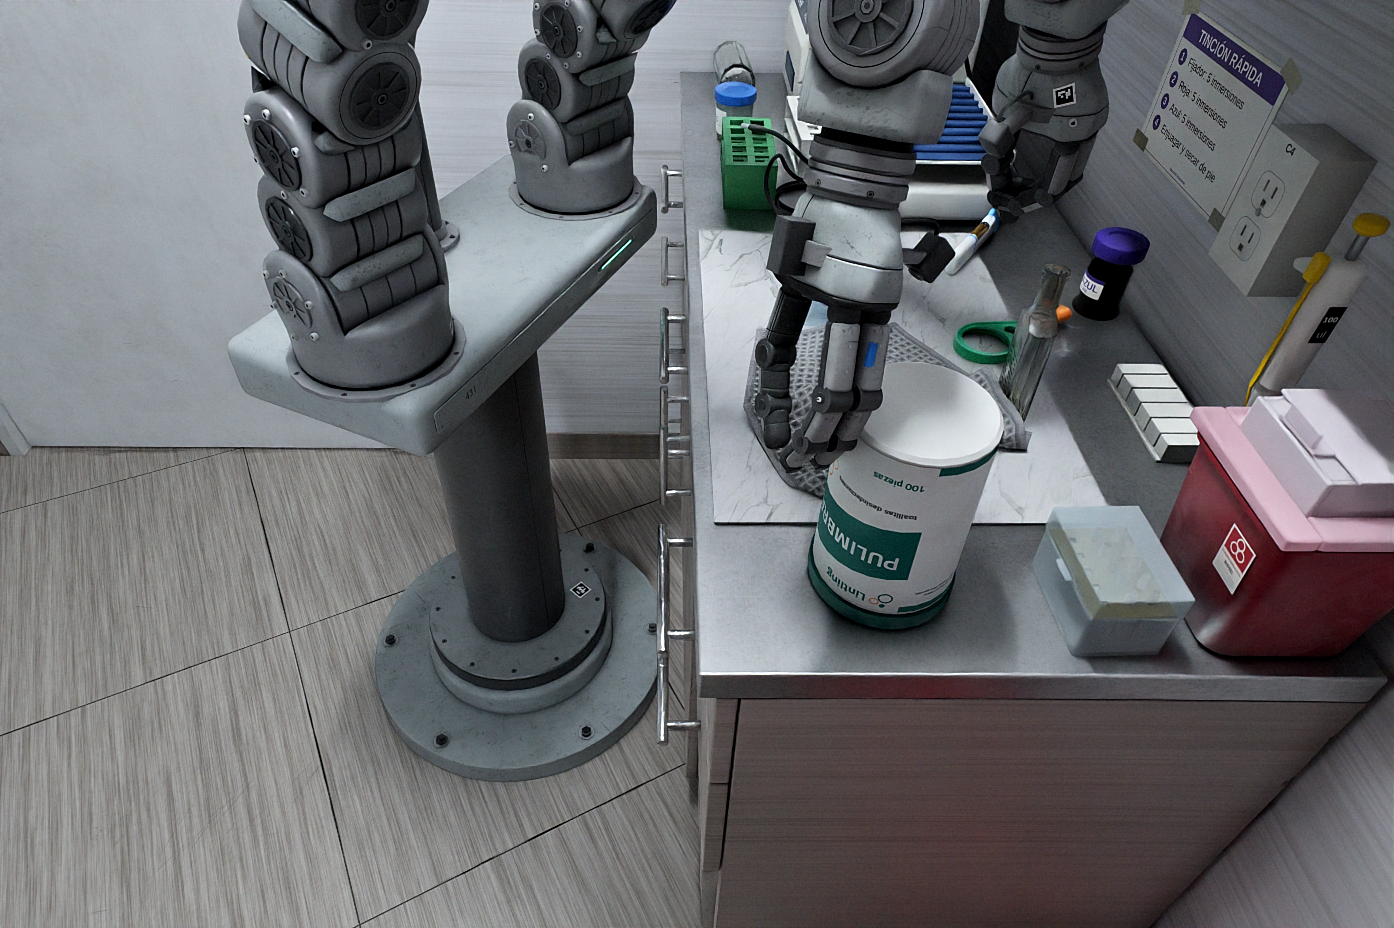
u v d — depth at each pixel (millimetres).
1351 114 696
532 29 1471
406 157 809
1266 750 707
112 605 1771
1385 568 573
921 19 430
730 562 706
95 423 2047
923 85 451
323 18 657
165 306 1841
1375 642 669
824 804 761
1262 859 792
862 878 863
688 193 1178
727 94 1246
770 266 508
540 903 1374
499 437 1241
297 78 700
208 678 1653
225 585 1813
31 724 1581
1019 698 654
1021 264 1061
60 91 1551
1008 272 1047
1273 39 784
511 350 1029
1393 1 662
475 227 1168
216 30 1487
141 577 1824
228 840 1437
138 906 1364
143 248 1752
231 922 1349
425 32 1472
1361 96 687
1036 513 750
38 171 1646
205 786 1502
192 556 1867
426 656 1641
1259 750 707
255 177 1657
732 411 840
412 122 795
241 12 705
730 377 879
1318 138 700
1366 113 682
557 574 1529
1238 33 831
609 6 992
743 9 1457
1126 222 1017
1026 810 773
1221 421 627
